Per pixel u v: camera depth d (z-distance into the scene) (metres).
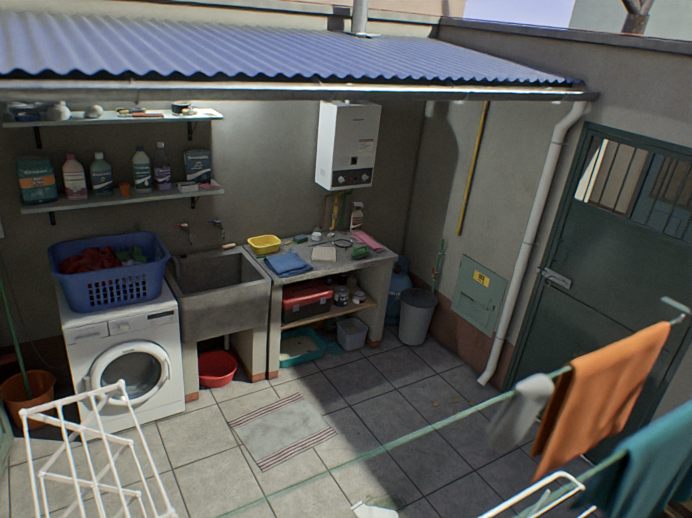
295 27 3.086
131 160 2.936
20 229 2.790
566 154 2.924
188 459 2.920
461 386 3.722
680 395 2.588
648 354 1.383
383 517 2.685
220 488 2.766
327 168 3.457
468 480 2.962
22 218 2.770
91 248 2.812
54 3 2.420
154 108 2.874
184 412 3.247
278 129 3.332
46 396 2.964
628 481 0.994
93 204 2.724
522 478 3.007
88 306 2.668
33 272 2.928
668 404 2.650
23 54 1.609
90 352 2.710
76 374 2.725
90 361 2.734
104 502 2.623
